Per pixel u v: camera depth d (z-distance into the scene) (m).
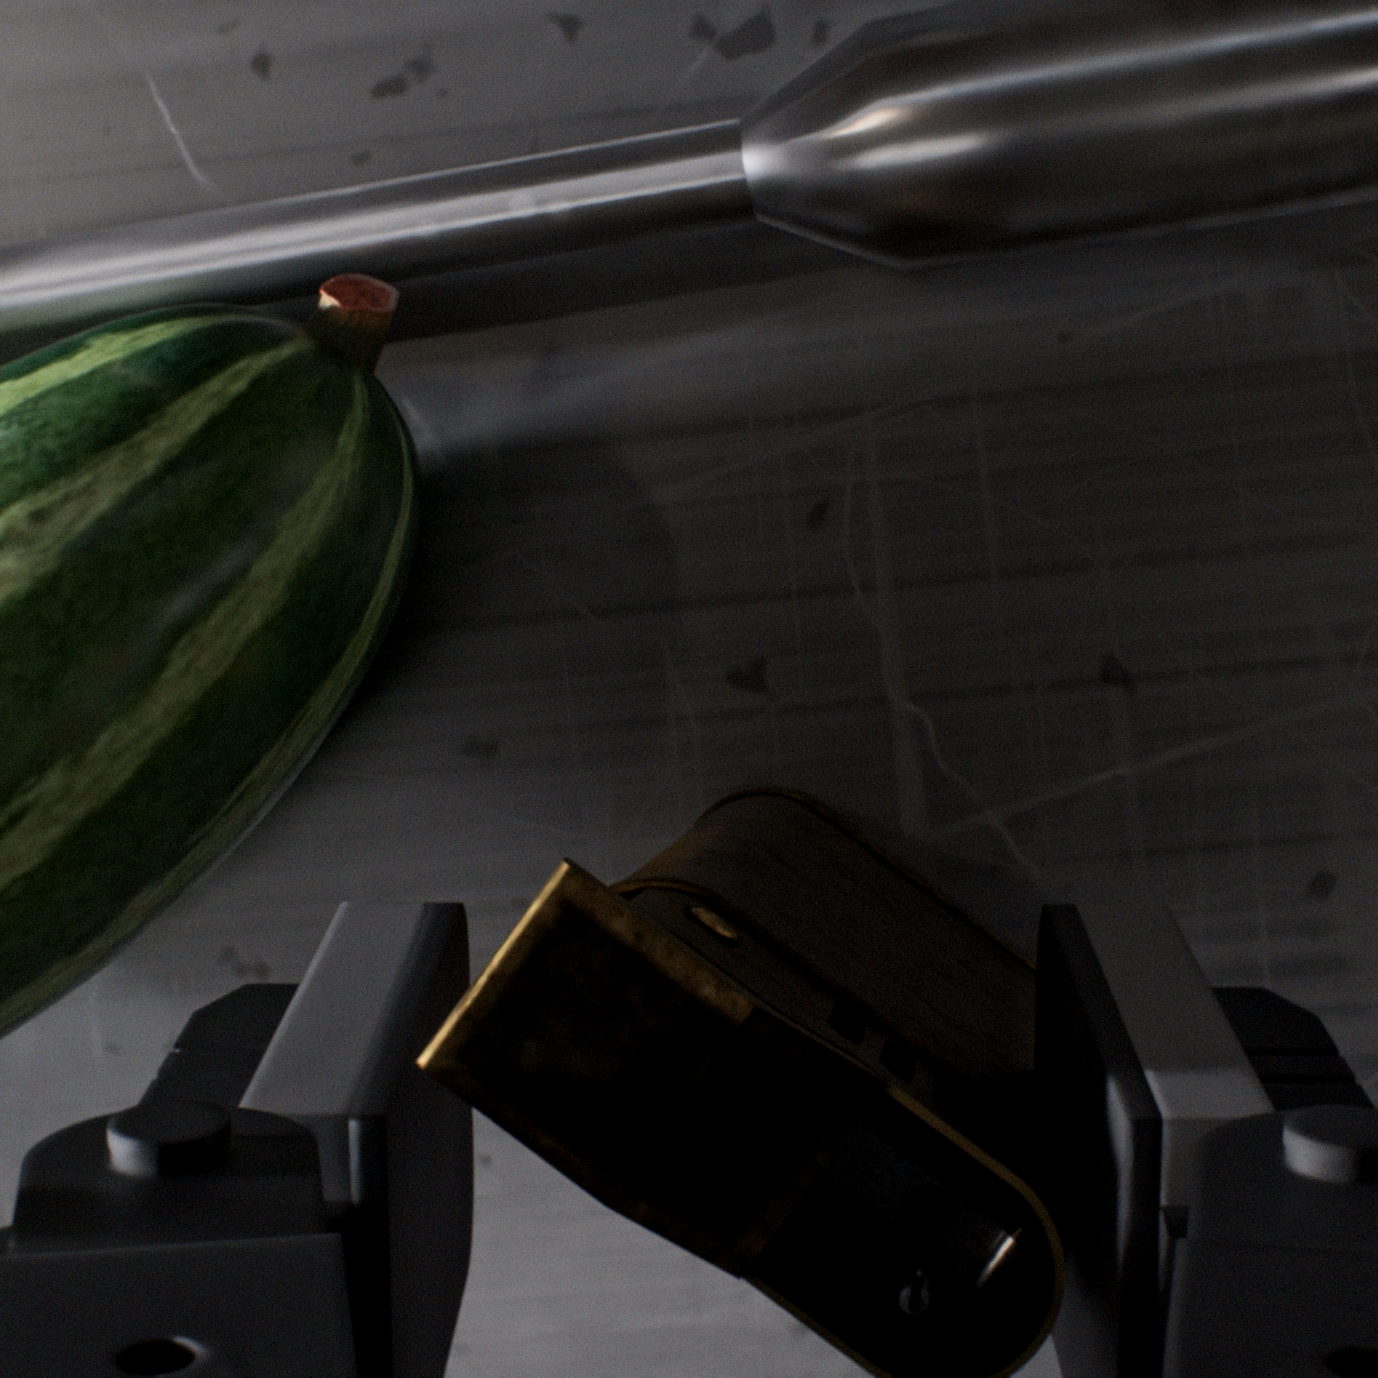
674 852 0.162
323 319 0.190
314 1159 0.115
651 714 0.207
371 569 0.186
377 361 0.192
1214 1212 0.109
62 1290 0.090
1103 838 0.203
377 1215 0.124
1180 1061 0.129
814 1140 0.131
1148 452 0.201
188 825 0.184
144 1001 0.213
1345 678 0.200
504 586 0.208
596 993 0.128
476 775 0.209
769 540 0.205
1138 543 0.202
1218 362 0.201
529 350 0.207
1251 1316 0.088
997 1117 0.141
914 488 0.204
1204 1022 0.135
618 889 0.144
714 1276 0.208
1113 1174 0.126
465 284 0.207
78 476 0.176
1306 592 0.201
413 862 0.209
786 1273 0.136
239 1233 0.108
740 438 0.205
